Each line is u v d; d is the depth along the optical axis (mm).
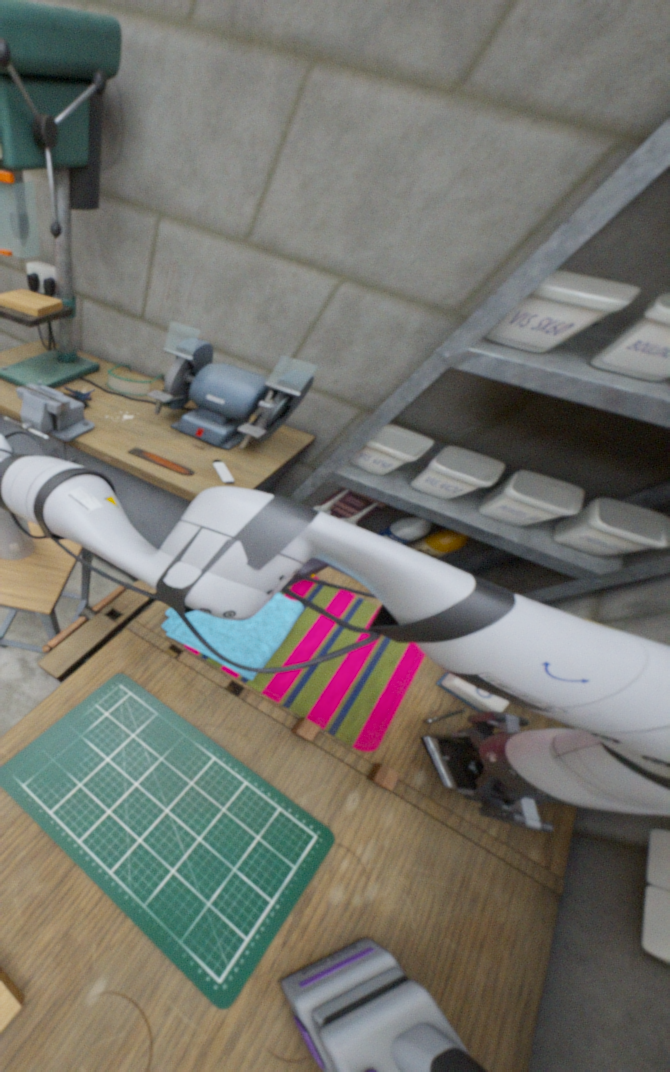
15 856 369
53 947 332
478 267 597
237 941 337
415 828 399
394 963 314
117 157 753
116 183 790
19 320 862
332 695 479
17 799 395
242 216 714
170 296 912
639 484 692
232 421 896
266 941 338
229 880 363
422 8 459
